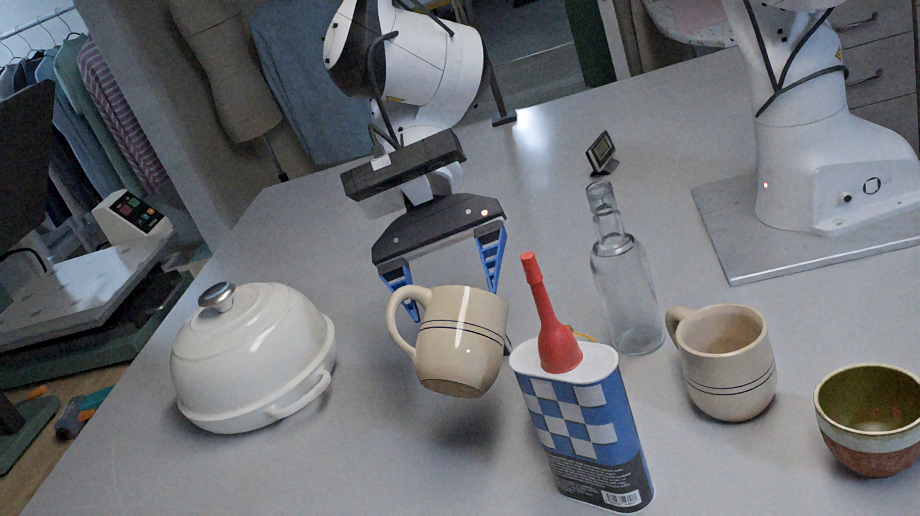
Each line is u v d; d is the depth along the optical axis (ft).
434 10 29.179
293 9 9.605
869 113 8.219
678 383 2.629
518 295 3.512
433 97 2.588
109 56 9.191
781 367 2.516
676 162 4.128
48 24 10.947
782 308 2.773
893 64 7.912
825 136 2.897
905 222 2.885
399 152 2.408
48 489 3.485
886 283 2.685
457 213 2.547
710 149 4.119
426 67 2.491
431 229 2.558
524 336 3.208
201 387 3.174
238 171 10.993
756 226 3.232
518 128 5.518
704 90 4.894
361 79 2.433
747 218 3.312
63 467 3.612
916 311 2.511
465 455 2.697
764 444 2.265
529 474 2.506
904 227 2.860
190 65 10.379
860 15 7.701
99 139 10.092
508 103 16.136
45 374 5.284
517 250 3.896
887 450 1.875
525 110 5.822
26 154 5.255
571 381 1.995
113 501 3.216
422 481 2.658
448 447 2.766
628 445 2.098
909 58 7.858
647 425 2.508
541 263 3.693
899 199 2.978
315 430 3.151
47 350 5.301
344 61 2.419
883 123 8.256
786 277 2.922
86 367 5.193
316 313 3.464
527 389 2.145
